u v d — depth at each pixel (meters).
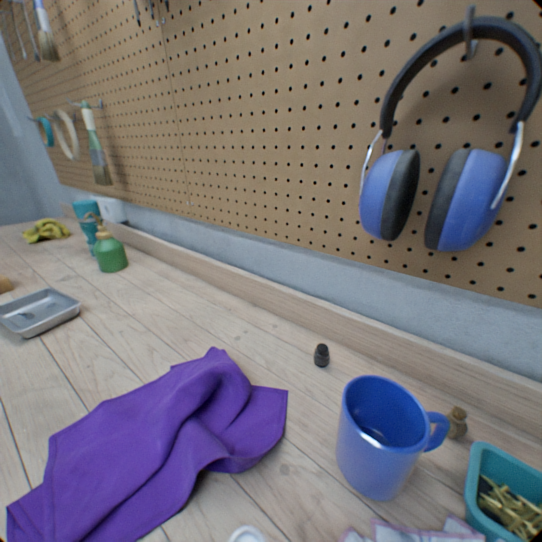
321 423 0.330
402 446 0.281
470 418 0.335
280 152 0.410
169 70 0.497
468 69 0.250
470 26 0.191
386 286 0.407
